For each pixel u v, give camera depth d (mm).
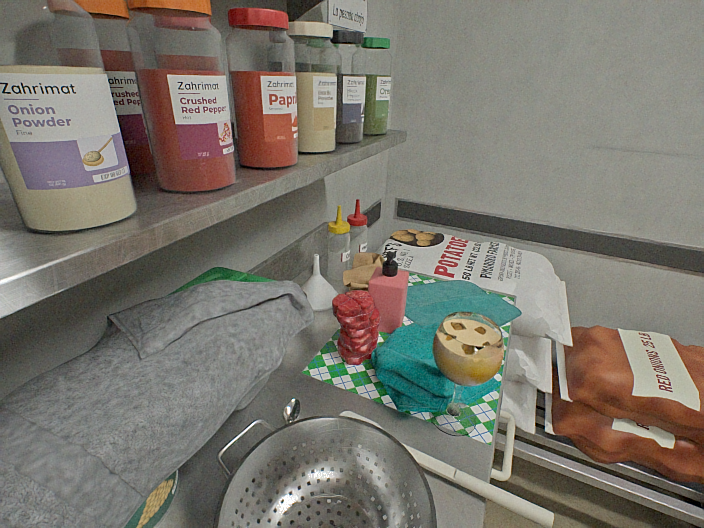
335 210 1246
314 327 858
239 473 449
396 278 806
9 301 245
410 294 994
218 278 680
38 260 264
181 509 497
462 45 1313
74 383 452
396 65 1431
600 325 1498
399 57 1415
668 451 1145
